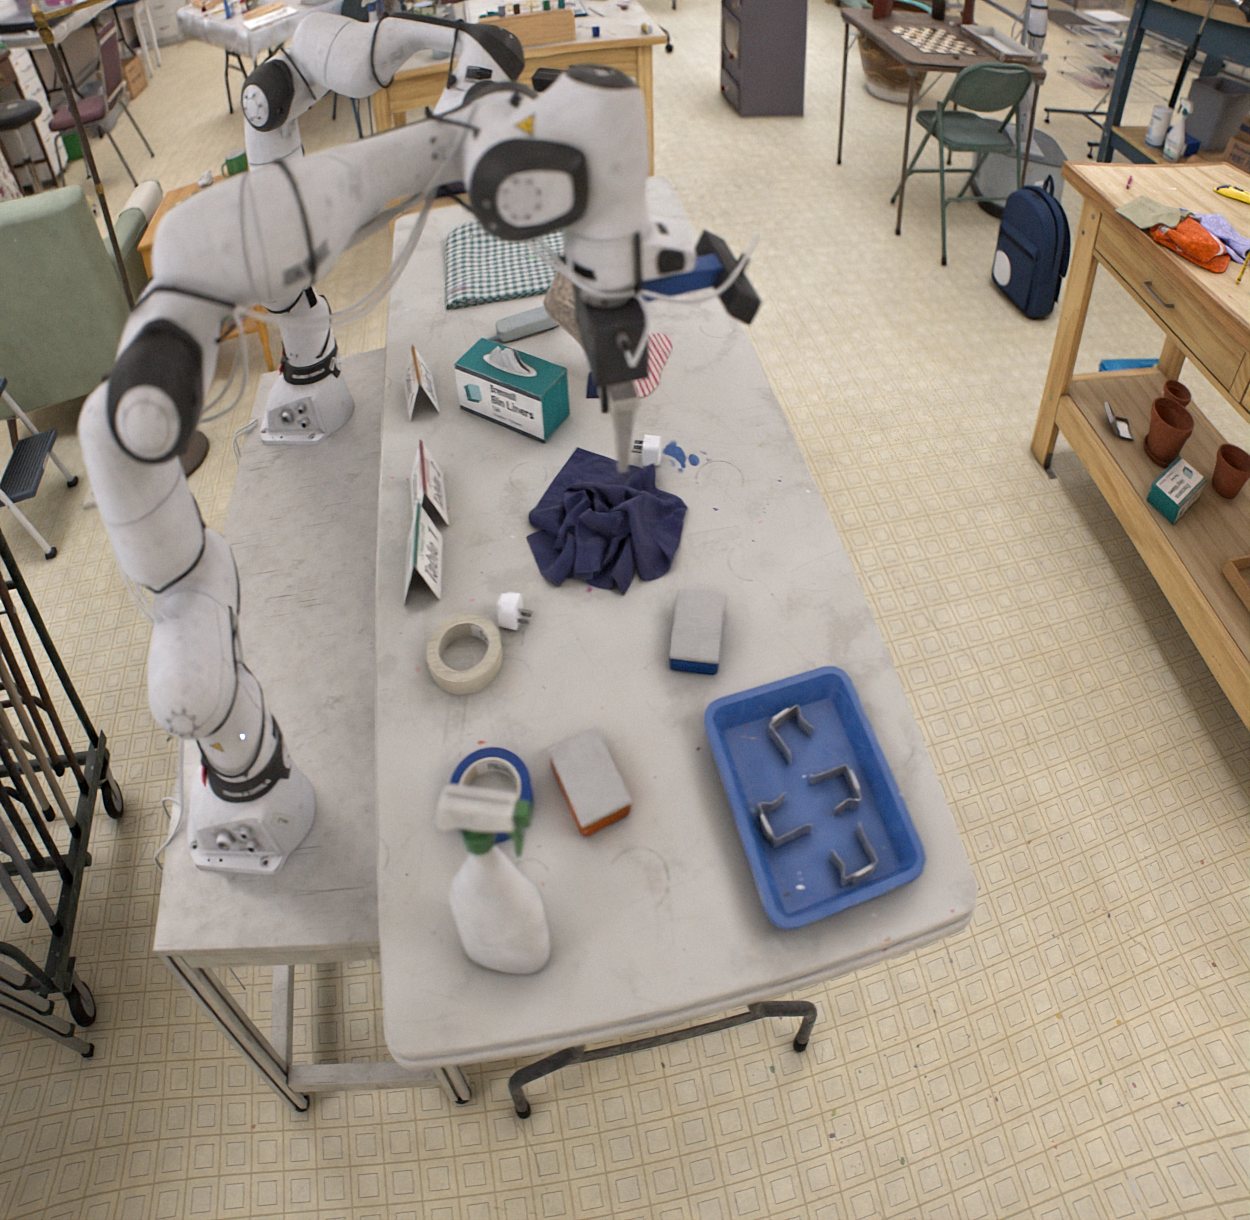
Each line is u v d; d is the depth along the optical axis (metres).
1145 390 2.506
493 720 1.198
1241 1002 1.534
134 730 2.115
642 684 1.228
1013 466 2.657
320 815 1.230
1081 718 2.036
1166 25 3.690
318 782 1.265
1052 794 1.907
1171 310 1.883
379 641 1.291
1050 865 1.790
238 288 0.722
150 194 2.981
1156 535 2.081
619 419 0.894
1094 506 2.533
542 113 0.732
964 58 3.230
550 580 1.356
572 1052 1.365
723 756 1.113
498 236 0.777
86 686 2.211
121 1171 1.421
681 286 0.882
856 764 1.124
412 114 4.844
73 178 4.997
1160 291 1.913
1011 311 3.269
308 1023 1.643
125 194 4.637
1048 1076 1.488
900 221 3.610
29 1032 1.586
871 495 2.582
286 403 1.746
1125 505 2.209
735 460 1.517
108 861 1.863
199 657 0.920
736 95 4.525
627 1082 1.575
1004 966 1.654
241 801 1.113
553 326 1.793
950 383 2.941
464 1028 0.928
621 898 1.029
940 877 1.016
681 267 0.846
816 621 1.286
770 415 1.593
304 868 1.174
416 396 1.671
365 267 3.602
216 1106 1.512
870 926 0.985
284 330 1.653
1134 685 2.086
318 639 1.442
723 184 3.968
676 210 2.132
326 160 0.742
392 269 0.849
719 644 1.229
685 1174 1.451
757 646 1.262
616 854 1.067
